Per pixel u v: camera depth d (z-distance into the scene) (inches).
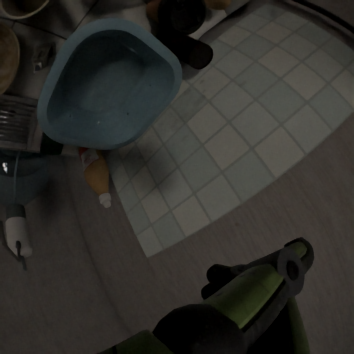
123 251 18.61
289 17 7.07
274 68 9.11
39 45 5.95
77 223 26.47
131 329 18.68
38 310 12.41
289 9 6.73
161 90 12.45
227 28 10.97
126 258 18.31
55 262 19.12
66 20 5.63
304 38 6.93
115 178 19.43
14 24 3.26
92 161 15.35
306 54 7.26
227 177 11.72
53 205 24.55
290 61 8.22
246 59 10.35
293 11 6.57
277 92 9.26
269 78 9.47
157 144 15.62
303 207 8.52
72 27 6.39
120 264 19.08
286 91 8.84
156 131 15.75
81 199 25.49
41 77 8.28
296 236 8.67
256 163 10.48
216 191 12.20
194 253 13.14
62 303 15.76
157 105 12.95
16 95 7.78
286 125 9.12
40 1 3.05
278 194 9.59
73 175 27.98
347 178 6.61
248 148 10.80
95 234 22.65
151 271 15.94
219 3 6.92
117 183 19.17
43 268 17.03
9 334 6.74
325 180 7.63
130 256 17.86
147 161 16.33
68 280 18.88
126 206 18.12
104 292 21.80
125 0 6.28
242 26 10.04
